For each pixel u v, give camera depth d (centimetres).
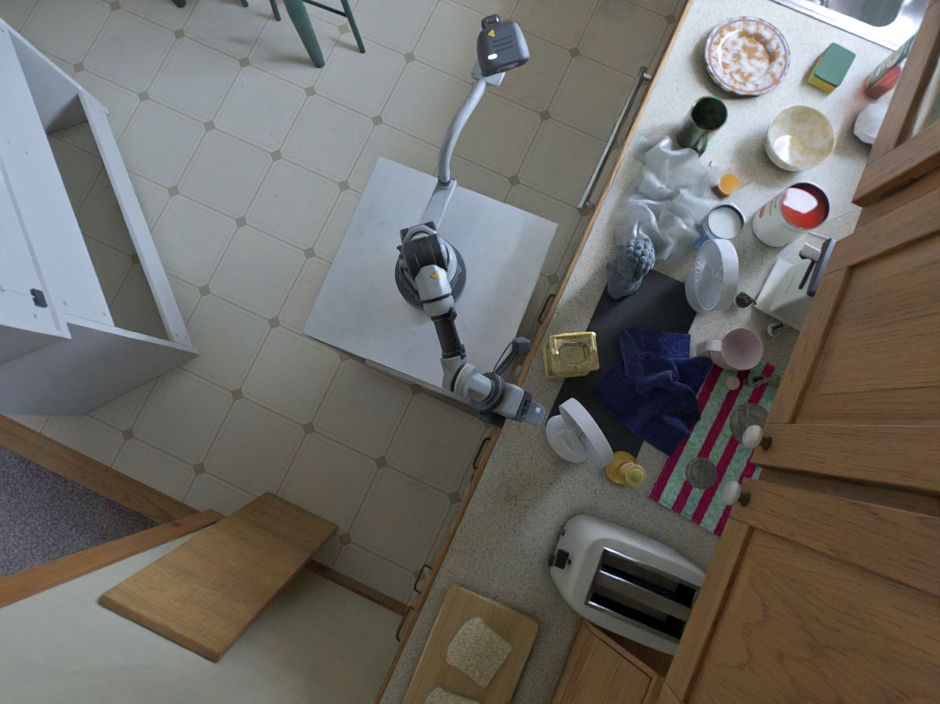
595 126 226.5
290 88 228.6
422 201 144.4
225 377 213.5
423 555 205.2
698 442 119.7
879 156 75.5
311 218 221.5
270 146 225.4
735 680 56.9
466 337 139.9
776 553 60.2
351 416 211.6
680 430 115.8
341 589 193.3
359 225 143.6
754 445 69.7
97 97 228.0
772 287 123.2
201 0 233.6
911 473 46.6
